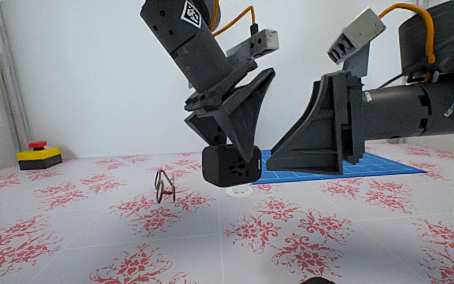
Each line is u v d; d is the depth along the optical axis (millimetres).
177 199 391
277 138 782
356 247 254
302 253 245
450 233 278
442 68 178
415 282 206
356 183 443
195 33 209
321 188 423
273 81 738
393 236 273
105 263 238
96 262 240
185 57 217
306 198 382
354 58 201
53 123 682
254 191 418
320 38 728
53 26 630
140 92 694
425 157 622
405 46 203
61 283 215
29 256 255
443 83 185
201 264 233
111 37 653
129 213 345
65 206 375
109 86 680
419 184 432
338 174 191
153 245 266
